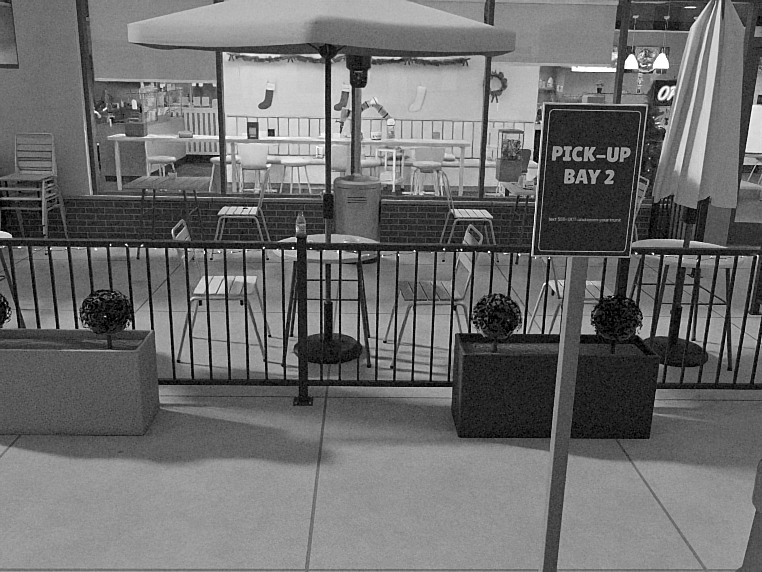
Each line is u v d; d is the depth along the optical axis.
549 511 2.464
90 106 7.683
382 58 11.584
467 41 3.696
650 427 3.793
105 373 3.633
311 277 6.638
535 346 3.914
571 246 2.203
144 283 6.349
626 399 3.744
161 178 7.385
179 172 13.034
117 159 8.151
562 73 16.039
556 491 2.443
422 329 5.360
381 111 10.958
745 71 7.734
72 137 7.674
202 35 3.573
